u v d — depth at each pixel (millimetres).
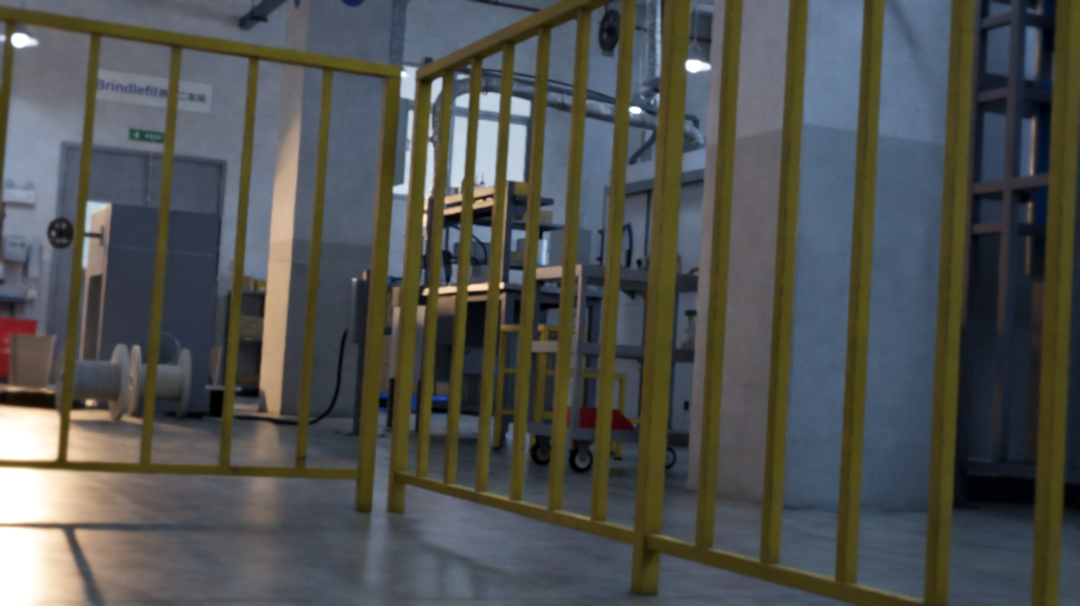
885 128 4765
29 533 2825
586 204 10471
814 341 4629
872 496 4707
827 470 4637
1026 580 3069
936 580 1845
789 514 4371
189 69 14835
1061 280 1698
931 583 1850
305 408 3610
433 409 8413
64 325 14269
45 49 14260
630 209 9903
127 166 14556
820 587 2055
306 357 3614
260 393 10521
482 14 16190
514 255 13732
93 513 3242
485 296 7693
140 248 9189
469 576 2604
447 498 4194
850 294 2049
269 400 10279
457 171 16160
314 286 3627
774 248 4732
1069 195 1706
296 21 10435
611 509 4164
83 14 14417
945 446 1856
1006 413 4931
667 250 2542
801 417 4601
